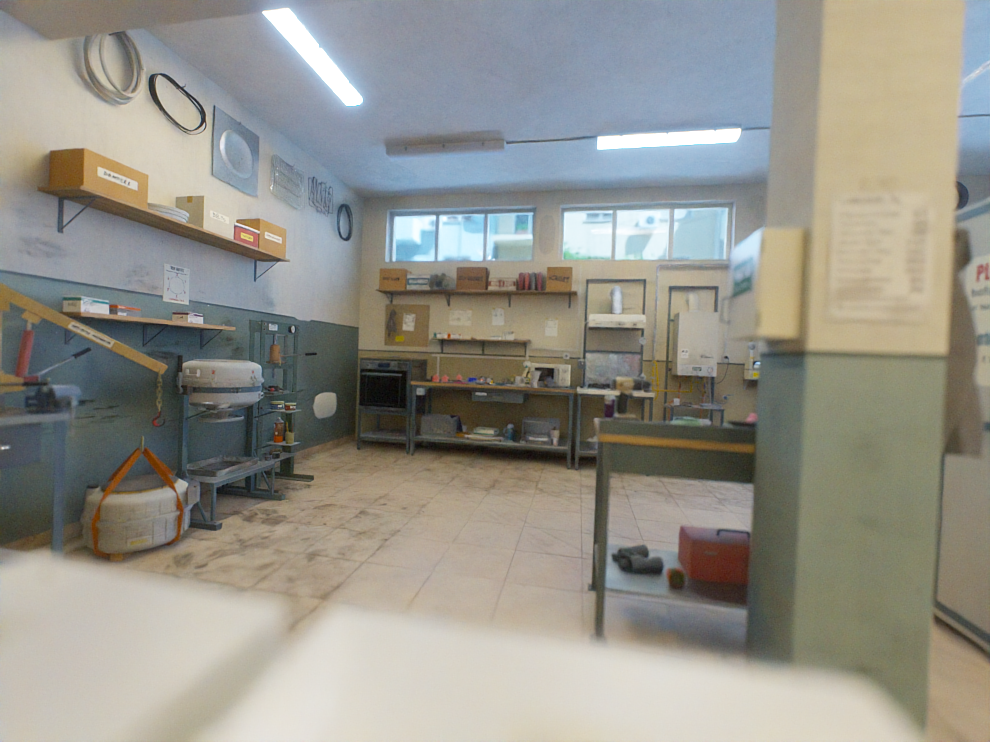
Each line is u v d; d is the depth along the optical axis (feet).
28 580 1.973
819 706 1.391
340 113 12.833
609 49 9.791
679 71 10.429
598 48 9.773
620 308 16.369
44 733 1.205
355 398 19.643
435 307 19.002
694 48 9.657
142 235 9.875
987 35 8.968
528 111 12.350
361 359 17.653
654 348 17.054
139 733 1.283
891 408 4.277
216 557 8.120
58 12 7.362
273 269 14.098
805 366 4.436
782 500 4.805
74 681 1.395
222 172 11.904
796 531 4.477
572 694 1.400
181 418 9.454
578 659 1.567
